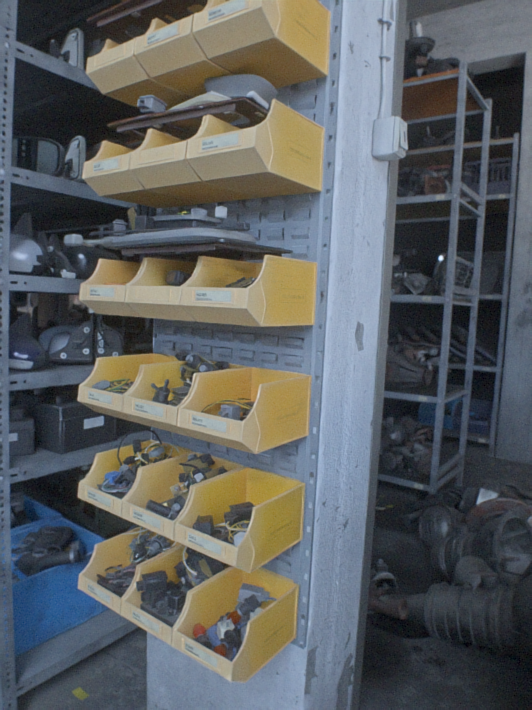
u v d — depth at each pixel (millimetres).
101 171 988
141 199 1085
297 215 973
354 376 1078
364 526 1203
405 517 2672
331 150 938
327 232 951
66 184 1330
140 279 980
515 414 4121
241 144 784
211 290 838
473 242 4899
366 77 1008
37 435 1466
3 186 1194
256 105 880
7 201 1206
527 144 3967
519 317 4071
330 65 930
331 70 929
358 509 1163
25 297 12634
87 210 1785
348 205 993
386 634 1830
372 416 1179
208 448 1145
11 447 1372
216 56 861
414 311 5277
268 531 903
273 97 939
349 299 1032
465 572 1946
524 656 1543
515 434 4127
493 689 1558
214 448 1125
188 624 961
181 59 892
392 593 2097
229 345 1097
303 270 918
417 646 1765
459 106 2785
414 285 3042
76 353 1475
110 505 1022
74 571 1578
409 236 5271
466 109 3292
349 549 1142
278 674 1081
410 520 2649
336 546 1094
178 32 855
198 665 1221
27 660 1427
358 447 1127
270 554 915
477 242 3322
